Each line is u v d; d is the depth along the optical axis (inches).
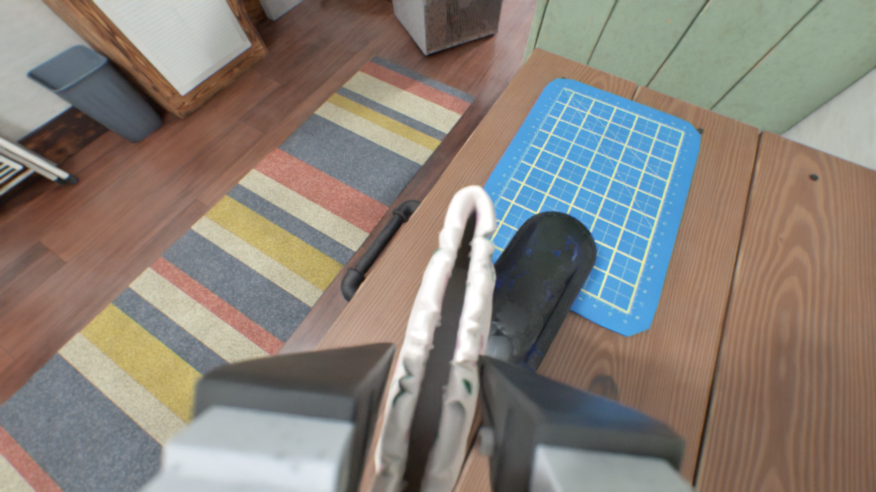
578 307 9.25
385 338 8.91
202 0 49.60
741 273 9.91
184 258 44.15
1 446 34.30
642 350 8.88
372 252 13.89
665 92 20.96
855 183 11.50
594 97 13.12
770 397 8.38
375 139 54.06
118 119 49.13
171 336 39.56
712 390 8.53
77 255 44.27
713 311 9.39
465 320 3.53
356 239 45.75
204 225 46.44
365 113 56.71
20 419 35.43
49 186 49.24
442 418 3.21
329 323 40.62
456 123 56.09
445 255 3.80
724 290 9.67
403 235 10.33
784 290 9.68
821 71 16.26
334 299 42.00
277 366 2.17
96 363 38.08
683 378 8.57
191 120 55.64
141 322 40.26
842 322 9.28
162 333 39.71
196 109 56.58
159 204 48.06
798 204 11.07
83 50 46.51
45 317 40.49
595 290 9.49
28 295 41.71
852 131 14.67
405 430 3.08
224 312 40.94
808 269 10.00
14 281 42.52
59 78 45.98
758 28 16.20
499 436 2.65
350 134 54.51
